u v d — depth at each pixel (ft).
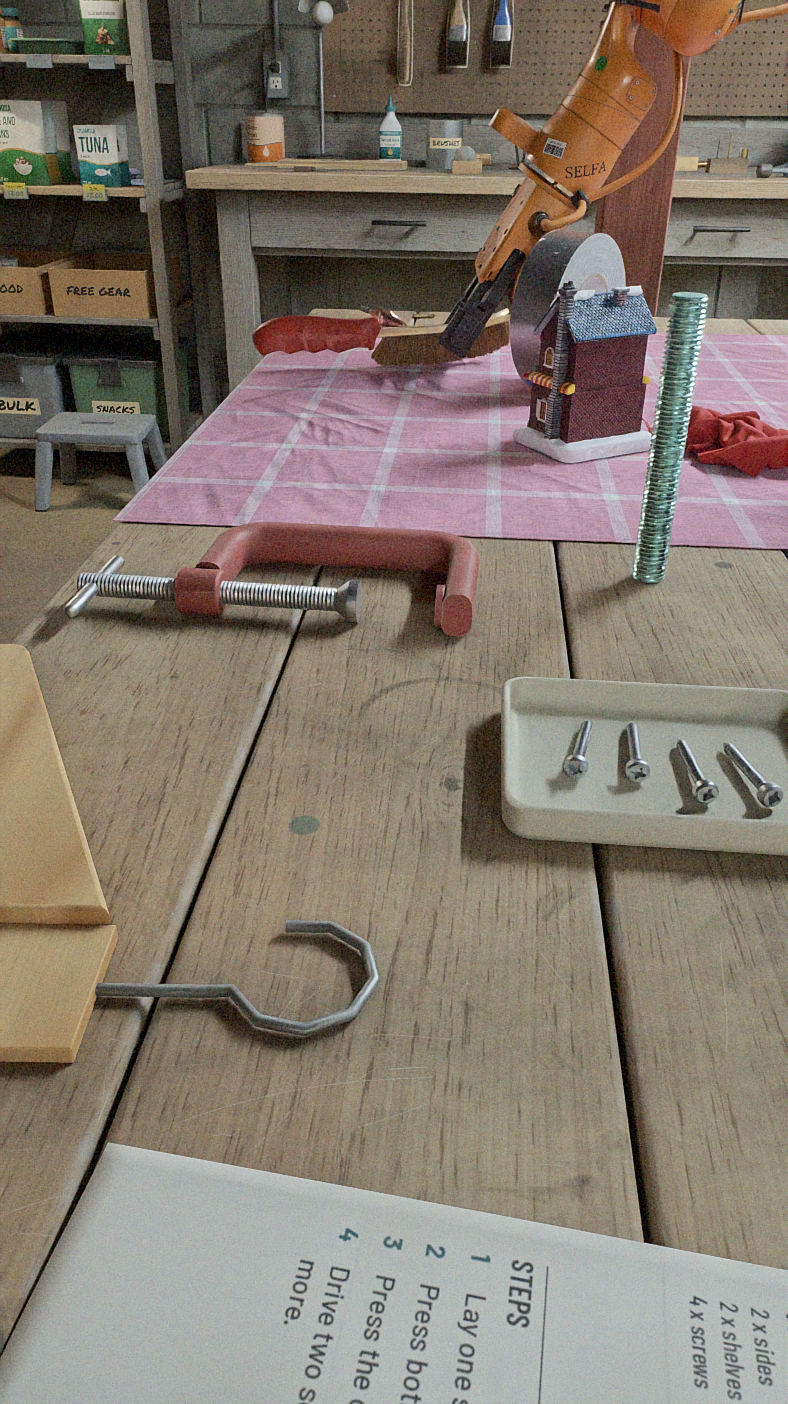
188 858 1.199
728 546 2.065
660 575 1.908
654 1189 0.842
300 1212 0.818
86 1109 0.900
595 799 1.294
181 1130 0.882
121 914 1.115
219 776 1.346
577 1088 0.924
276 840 1.230
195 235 10.682
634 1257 0.789
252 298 9.182
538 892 1.154
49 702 1.507
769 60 9.669
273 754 1.393
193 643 1.677
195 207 10.549
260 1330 0.739
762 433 2.530
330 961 1.057
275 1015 0.994
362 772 1.358
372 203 8.717
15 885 1.095
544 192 3.078
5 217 11.025
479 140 10.199
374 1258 0.786
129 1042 0.970
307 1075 0.933
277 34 9.924
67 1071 0.935
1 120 9.289
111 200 10.848
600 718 1.466
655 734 1.430
